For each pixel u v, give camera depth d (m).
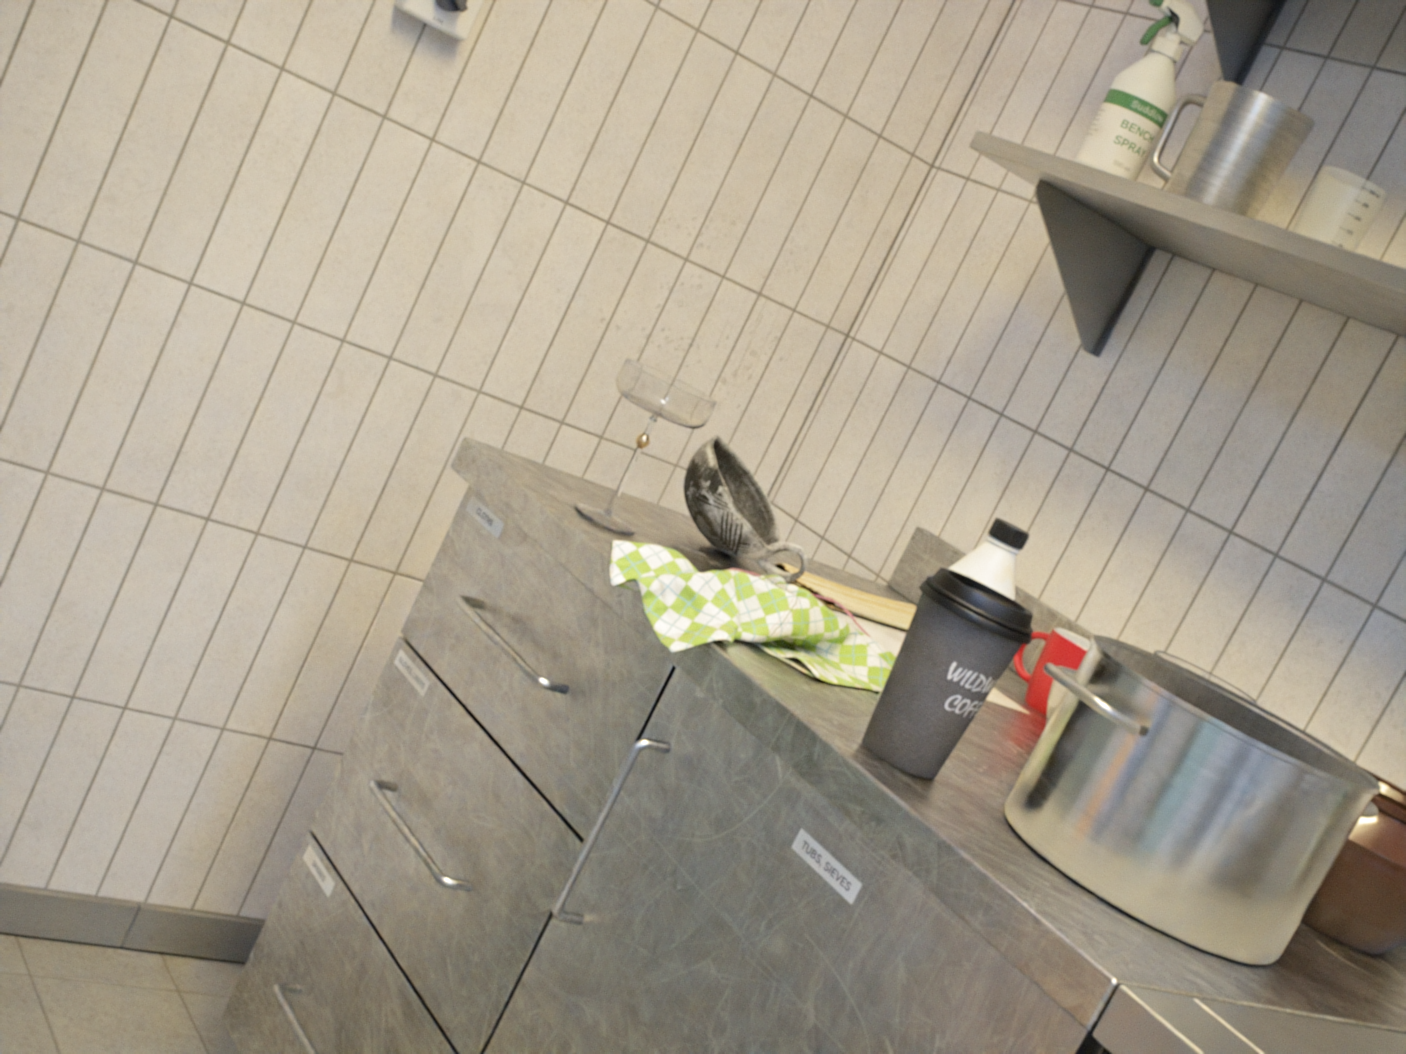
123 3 1.904
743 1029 1.408
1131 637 2.061
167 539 2.174
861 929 1.340
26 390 2.016
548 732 1.714
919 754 1.401
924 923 1.294
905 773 1.403
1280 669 1.902
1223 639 1.966
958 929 1.269
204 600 2.232
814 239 2.486
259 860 2.429
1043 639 2.004
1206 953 1.304
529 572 1.812
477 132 2.168
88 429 2.070
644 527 1.919
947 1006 1.258
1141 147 2.040
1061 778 1.349
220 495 2.187
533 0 2.137
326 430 2.224
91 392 2.054
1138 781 1.300
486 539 1.891
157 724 2.268
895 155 2.499
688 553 1.893
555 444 2.404
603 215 2.302
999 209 2.411
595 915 1.587
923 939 1.291
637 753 1.549
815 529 2.528
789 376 2.560
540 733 1.724
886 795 1.327
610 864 1.589
